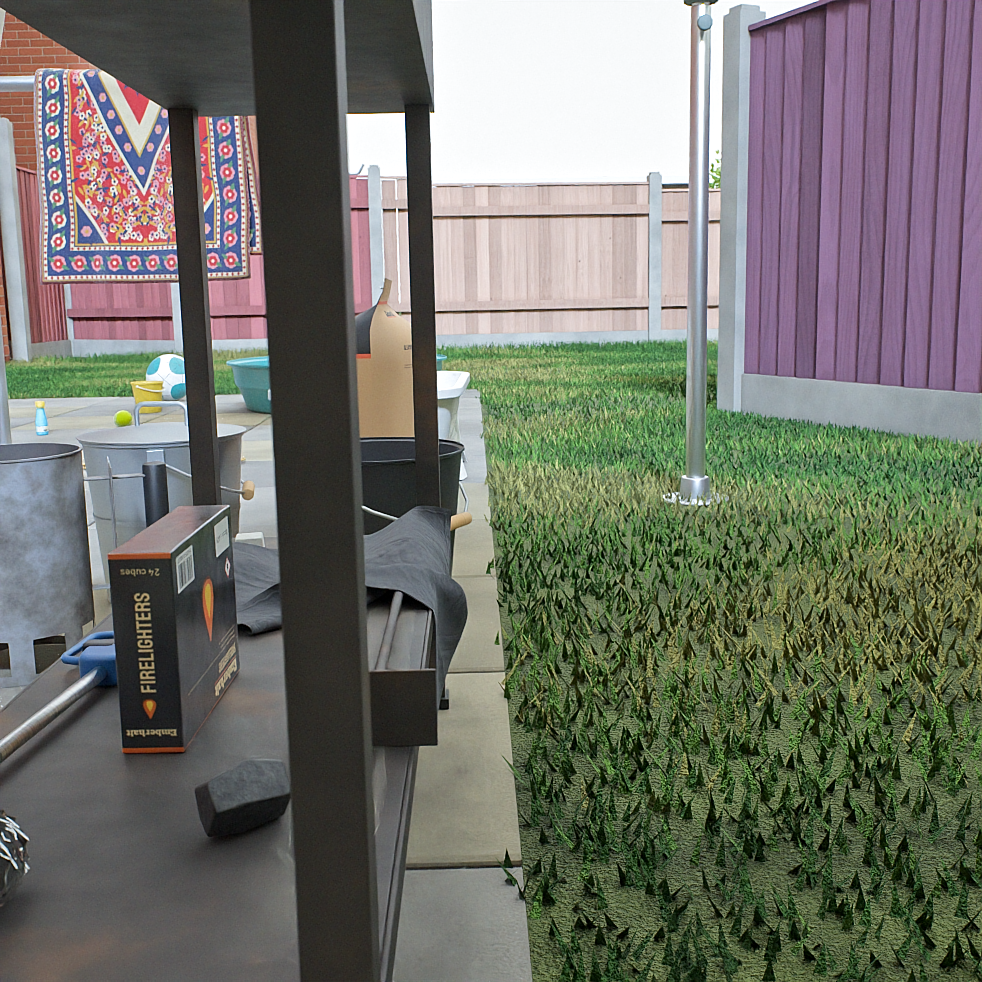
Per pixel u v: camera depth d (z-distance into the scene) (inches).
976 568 68.35
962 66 121.54
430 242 44.50
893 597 61.78
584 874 33.67
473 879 33.79
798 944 29.77
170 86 39.07
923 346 130.01
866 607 60.29
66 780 23.07
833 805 38.23
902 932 30.60
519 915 31.76
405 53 34.53
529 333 356.92
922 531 81.15
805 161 145.07
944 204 125.23
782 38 147.34
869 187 135.29
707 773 39.85
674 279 359.73
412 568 36.94
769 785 38.90
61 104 120.68
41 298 354.81
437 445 45.88
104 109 120.84
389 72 37.38
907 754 42.31
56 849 20.15
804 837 35.76
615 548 77.60
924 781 39.96
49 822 21.21
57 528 51.70
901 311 132.63
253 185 125.50
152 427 64.42
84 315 372.27
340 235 13.11
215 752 24.36
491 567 72.52
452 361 296.91
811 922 31.17
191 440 45.66
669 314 361.21
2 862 18.01
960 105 122.23
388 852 19.81
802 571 68.63
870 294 136.79
